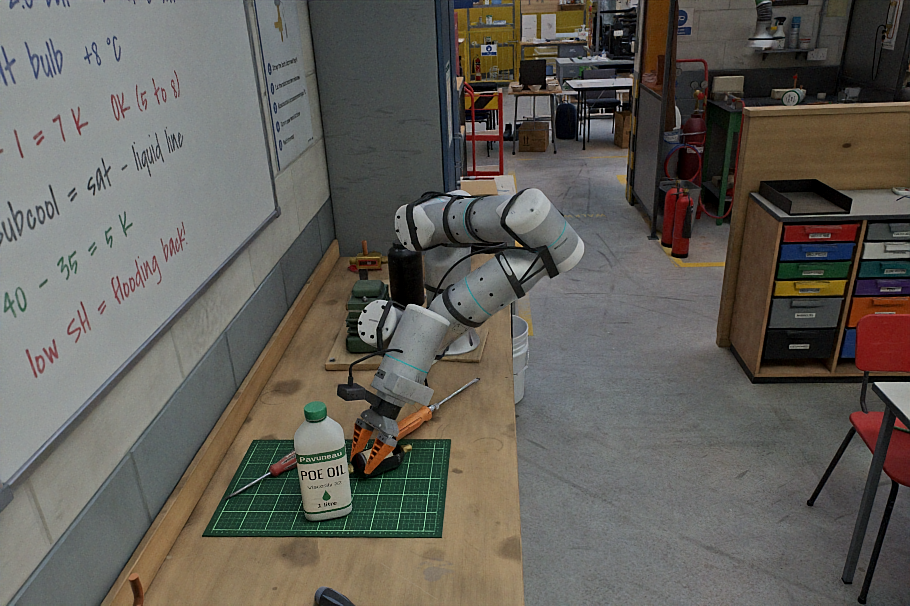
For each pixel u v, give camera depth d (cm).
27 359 89.3
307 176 227.6
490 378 176.5
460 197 163.7
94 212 104.6
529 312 419.4
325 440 124.1
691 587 225.0
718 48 556.9
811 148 323.0
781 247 303.9
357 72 238.8
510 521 129.0
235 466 147.6
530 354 371.7
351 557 122.4
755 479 271.9
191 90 138.6
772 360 340.1
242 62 166.8
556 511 260.1
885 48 491.4
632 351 370.1
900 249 298.1
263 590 116.4
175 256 130.6
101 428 108.1
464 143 511.6
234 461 149.2
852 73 538.7
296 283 213.1
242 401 161.7
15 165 87.6
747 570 230.4
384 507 133.5
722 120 537.5
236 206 161.5
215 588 117.2
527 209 137.6
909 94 457.7
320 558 122.5
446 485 138.7
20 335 88.1
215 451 146.0
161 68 126.3
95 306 104.5
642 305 422.1
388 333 143.3
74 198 99.7
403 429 152.6
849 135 319.7
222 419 151.8
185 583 118.5
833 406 315.4
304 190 223.8
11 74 87.1
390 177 253.7
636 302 426.4
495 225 148.1
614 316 409.8
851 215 295.0
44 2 93.8
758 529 247.3
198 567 121.7
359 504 134.6
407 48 234.7
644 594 223.2
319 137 245.1
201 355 144.6
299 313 208.9
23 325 88.6
